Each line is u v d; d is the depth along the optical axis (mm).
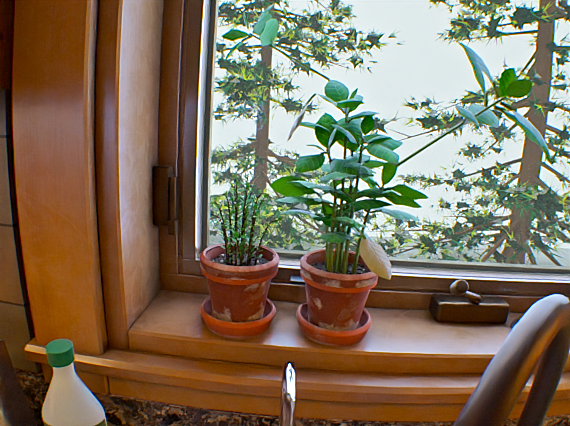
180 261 529
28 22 324
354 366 419
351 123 407
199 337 422
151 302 499
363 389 392
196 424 421
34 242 376
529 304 520
